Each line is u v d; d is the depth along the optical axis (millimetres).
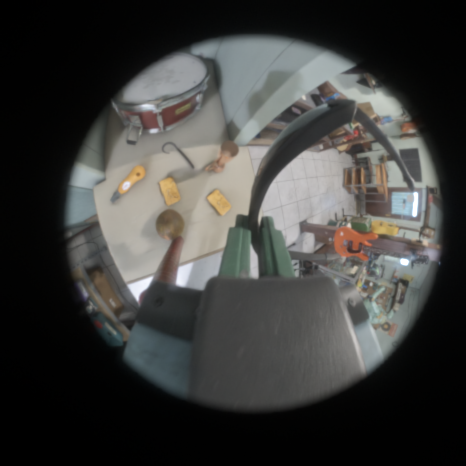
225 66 196
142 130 205
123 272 229
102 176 166
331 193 2076
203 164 321
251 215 85
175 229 239
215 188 348
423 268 1297
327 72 78
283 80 115
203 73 163
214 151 329
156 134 235
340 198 2303
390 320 1348
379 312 891
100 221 184
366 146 1841
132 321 696
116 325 374
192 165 299
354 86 530
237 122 276
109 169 180
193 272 495
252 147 1215
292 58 76
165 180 269
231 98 251
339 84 578
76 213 184
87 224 378
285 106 186
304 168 1634
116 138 168
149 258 274
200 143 305
